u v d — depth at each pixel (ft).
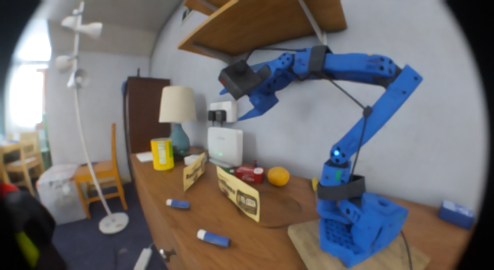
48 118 2.713
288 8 0.839
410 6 0.471
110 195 3.317
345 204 0.517
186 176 1.074
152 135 3.456
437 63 0.471
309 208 0.868
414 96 0.669
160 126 3.593
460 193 0.400
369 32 0.802
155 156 1.476
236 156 1.609
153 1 2.840
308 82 1.305
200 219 0.767
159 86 3.385
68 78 3.073
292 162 1.542
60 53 2.554
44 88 3.846
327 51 0.521
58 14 1.546
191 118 2.254
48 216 1.125
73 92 3.348
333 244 0.429
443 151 0.532
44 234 0.912
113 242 2.316
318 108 1.279
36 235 0.775
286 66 0.628
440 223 0.381
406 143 0.761
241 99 1.941
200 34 1.261
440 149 0.551
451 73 0.402
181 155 1.993
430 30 0.429
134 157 1.920
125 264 1.885
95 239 2.181
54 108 2.855
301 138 1.442
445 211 0.390
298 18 0.948
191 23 2.739
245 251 0.552
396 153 0.827
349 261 0.350
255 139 1.860
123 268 1.780
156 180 1.231
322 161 1.310
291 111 1.481
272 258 0.508
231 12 0.932
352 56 0.398
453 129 0.459
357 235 0.405
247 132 1.938
